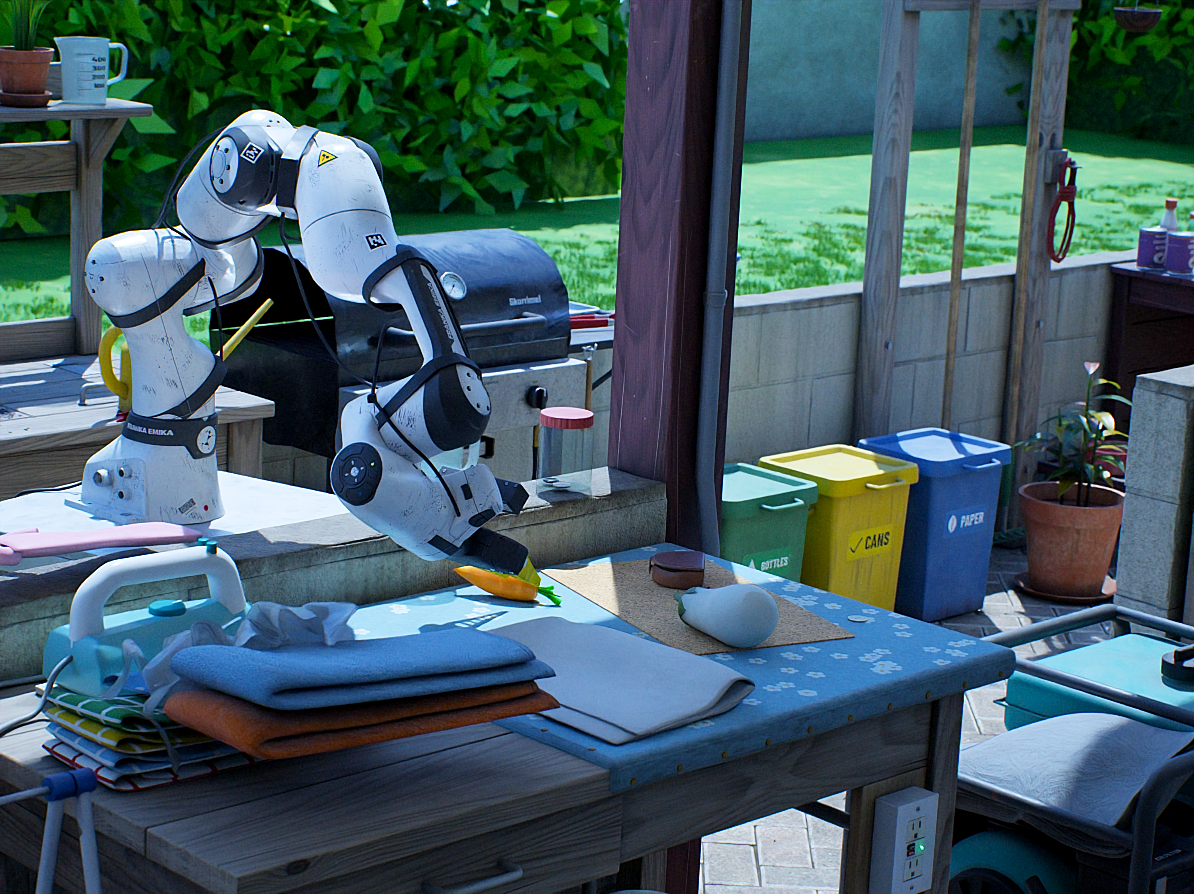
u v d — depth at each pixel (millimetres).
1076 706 3928
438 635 2656
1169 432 4439
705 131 3465
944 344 6736
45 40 11149
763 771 2928
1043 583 6544
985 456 6243
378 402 2956
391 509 2901
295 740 2424
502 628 3016
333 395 4780
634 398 3569
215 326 5048
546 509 3385
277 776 2605
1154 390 4453
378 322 4820
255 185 3100
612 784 2671
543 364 5080
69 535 2930
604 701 2807
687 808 2848
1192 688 3962
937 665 3043
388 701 2515
